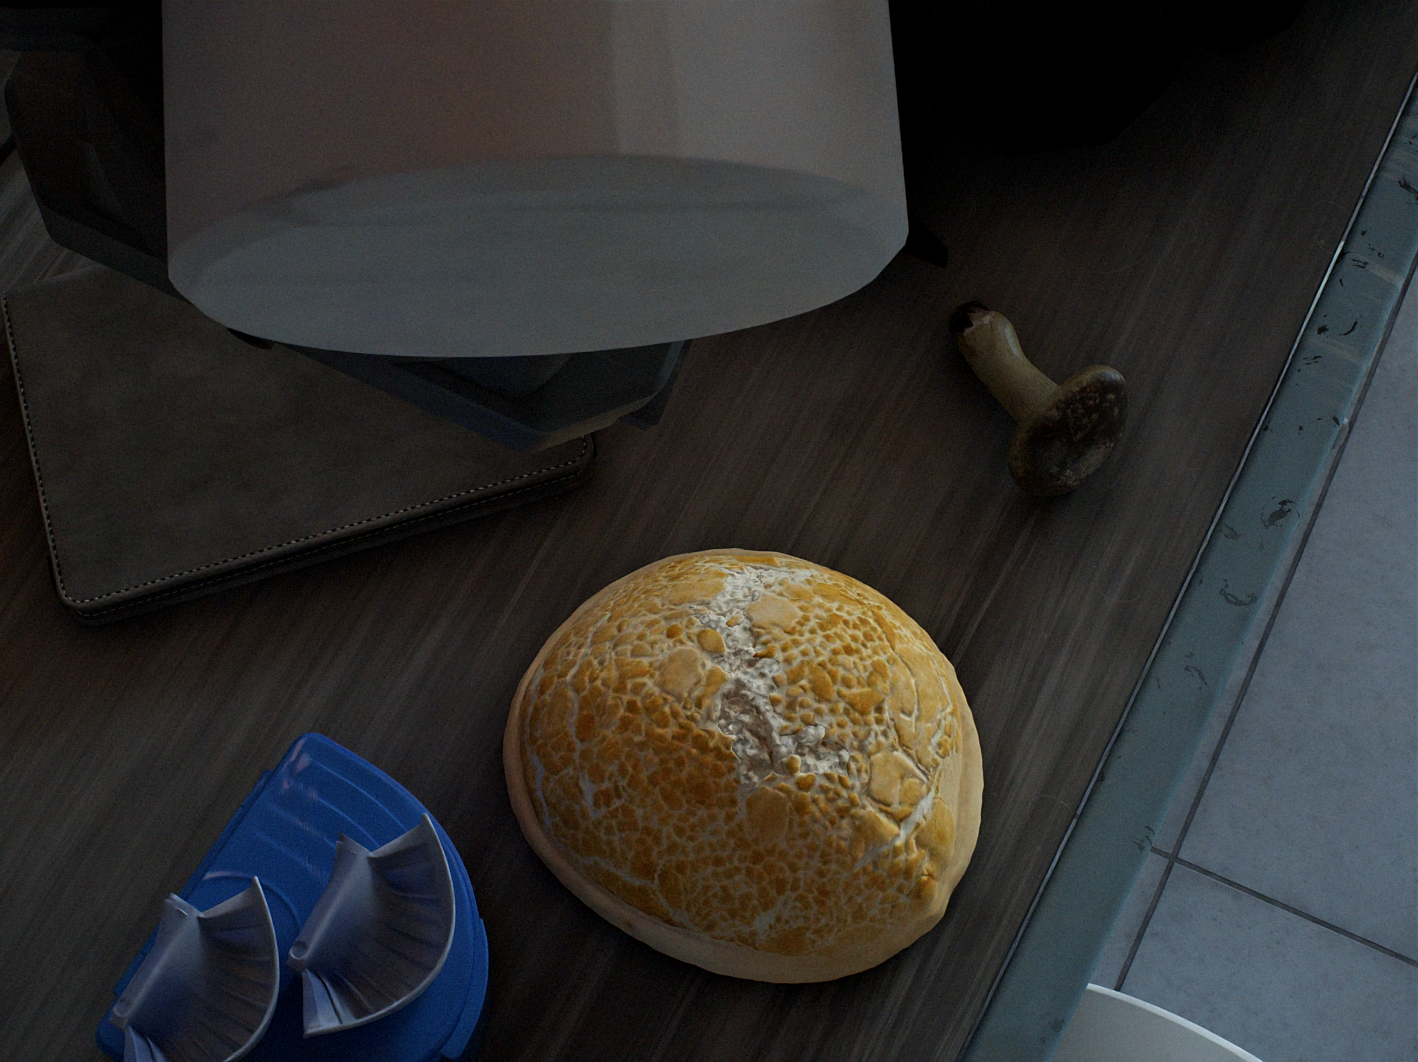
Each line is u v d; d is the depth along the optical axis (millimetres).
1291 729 1288
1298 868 1254
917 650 571
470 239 188
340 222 180
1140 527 619
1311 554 1333
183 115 191
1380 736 1286
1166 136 672
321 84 178
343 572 614
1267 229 658
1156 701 597
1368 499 1347
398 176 175
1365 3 693
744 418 633
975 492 623
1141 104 637
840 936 549
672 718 547
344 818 536
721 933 553
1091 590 611
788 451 629
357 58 177
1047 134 640
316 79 179
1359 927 1239
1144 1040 1023
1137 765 590
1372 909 1244
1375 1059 1209
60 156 372
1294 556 1332
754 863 541
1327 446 629
